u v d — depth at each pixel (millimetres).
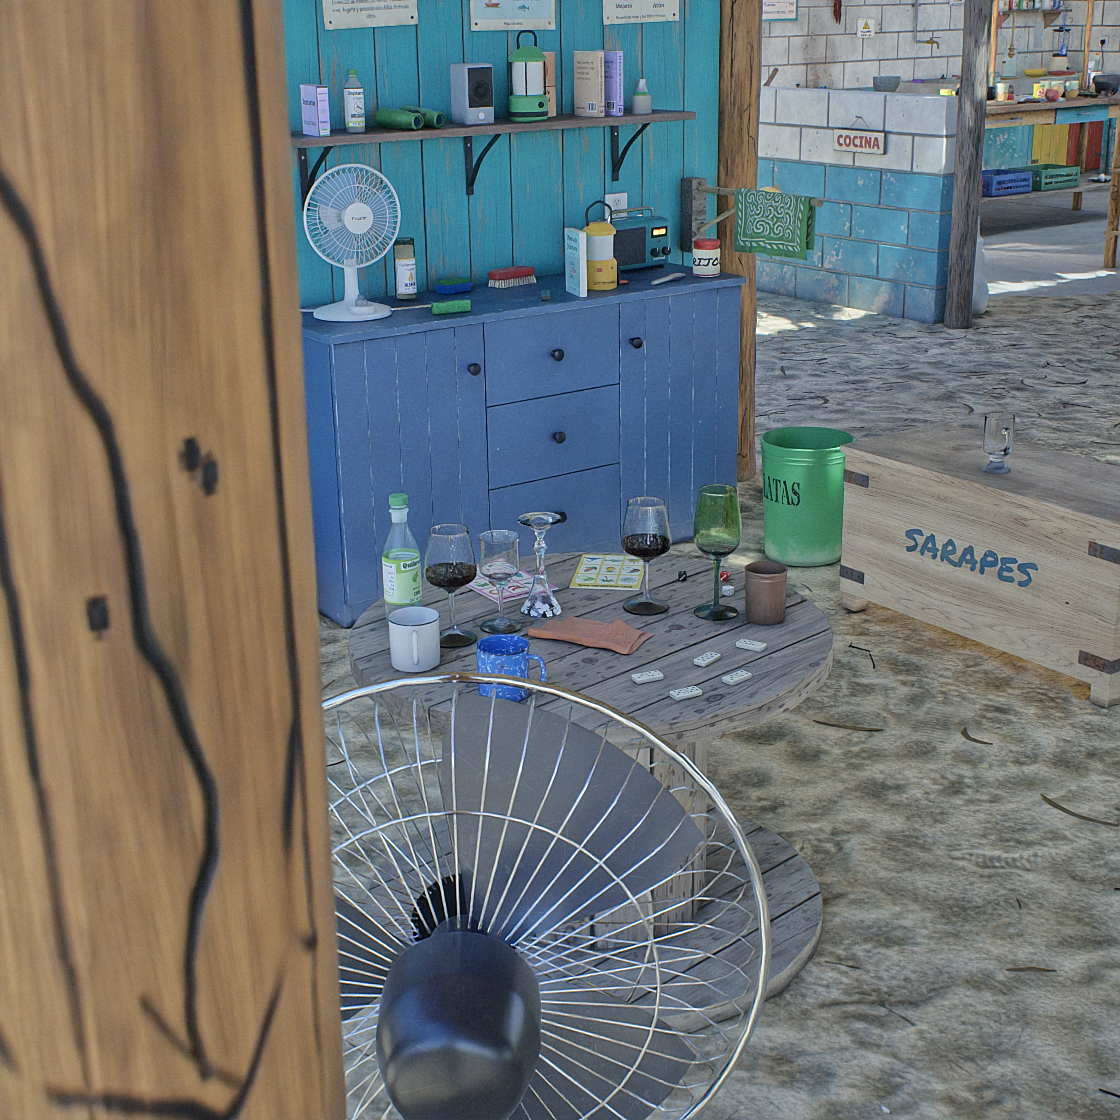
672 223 5290
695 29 5149
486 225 4887
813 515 4843
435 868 3170
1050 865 3222
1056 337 8043
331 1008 356
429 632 2717
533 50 4609
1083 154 12335
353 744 3806
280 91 303
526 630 2905
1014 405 6757
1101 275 9691
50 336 263
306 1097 340
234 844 307
